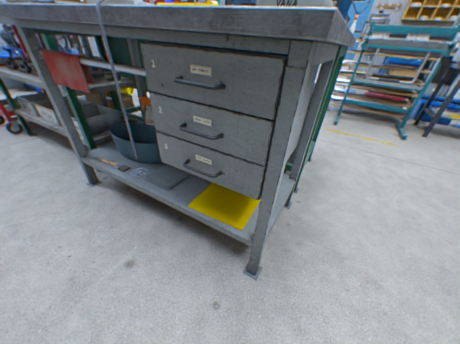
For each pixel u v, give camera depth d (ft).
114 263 2.659
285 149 1.521
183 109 1.804
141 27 1.489
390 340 2.159
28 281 2.402
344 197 4.166
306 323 2.237
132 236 3.026
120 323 2.121
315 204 3.920
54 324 2.076
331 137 6.870
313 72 2.209
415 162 5.728
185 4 1.320
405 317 2.356
